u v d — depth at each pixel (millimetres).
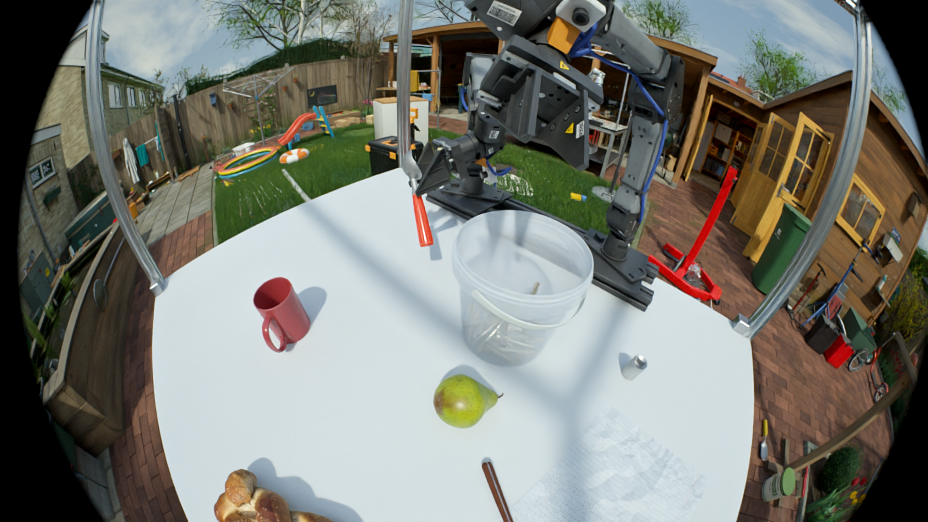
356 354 398
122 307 705
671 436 288
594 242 623
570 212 2354
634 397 358
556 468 274
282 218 714
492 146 500
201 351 314
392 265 585
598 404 353
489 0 165
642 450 279
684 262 1706
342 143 3826
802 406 628
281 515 135
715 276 1817
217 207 2043
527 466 278
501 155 3539
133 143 1861
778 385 851
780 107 1948
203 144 3631
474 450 296
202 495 116
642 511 198
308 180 2662
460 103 6766
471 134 486
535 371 404
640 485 233
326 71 5404
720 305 1519
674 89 295
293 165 2945
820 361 837
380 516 203
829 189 183
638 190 441
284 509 148
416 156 2526
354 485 231
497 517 219
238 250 569
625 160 4646
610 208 517
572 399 363
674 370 393
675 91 299
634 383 379
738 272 1904
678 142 4958
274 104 4725
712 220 1415
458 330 462
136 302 899
